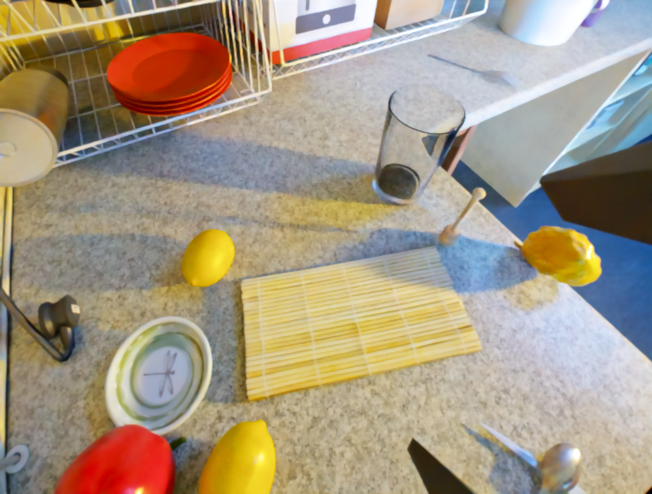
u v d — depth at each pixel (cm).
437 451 30.2
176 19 82.0
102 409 31.6
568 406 32.7
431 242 44.4
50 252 42.1
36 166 37.0
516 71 73.0
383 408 32.2
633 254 143.3
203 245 37.4
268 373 32.8
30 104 37.1
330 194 49.3
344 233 45.0
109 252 42.3
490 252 43.7
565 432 31.4
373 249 43.6
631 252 143.9
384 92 66.5
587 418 32.1
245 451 26.0
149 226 45.0
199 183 50.1
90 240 43.3
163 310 37.8
